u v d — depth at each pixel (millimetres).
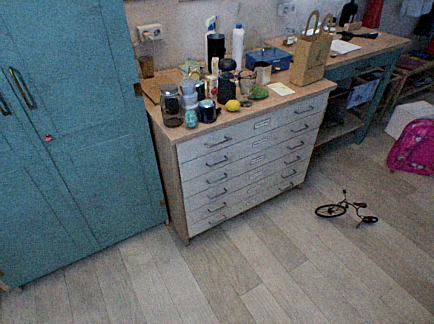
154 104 1364
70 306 1485
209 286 1557
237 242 1768
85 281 1588
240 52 1581
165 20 1534
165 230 1843
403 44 1883
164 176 1541
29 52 904
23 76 937
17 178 1129
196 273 1616
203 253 1712
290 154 1706
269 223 1875
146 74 1550
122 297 1517
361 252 1705
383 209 1954
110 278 1599
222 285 1561
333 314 1440
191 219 1569
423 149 2046
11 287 1461
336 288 1541
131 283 1576
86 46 978
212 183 1420
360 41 1899
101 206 1448
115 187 1422
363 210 1949
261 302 1489
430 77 3293
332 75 1723
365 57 1747
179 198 1435
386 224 1858
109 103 1144
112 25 985
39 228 1329
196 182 1399
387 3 2401
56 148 1144
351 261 1661
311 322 1413
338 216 1912
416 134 1965
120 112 1193
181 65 1665
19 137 1045
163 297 1515
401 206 1972
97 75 1055
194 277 1598
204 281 1579
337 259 1672
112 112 1174
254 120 1349
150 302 1496
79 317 1443
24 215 1246
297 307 1468
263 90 1433
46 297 1522
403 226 1844
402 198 2028
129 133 1281
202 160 1326
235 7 1701
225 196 1609
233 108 1272
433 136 1978
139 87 1173
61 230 1405
